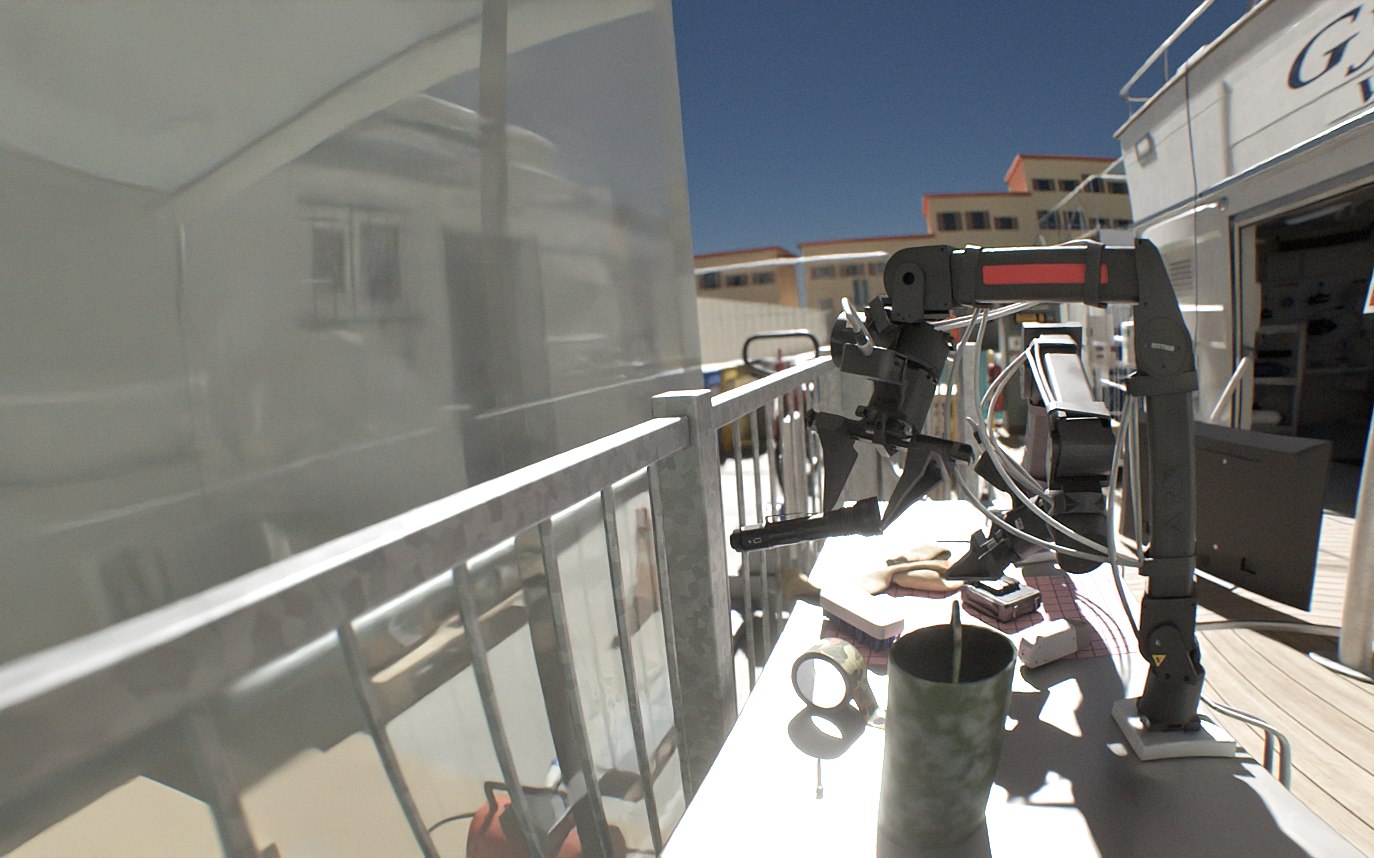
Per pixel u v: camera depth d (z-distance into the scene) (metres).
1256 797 0.388
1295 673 1.536
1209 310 3.853
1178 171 4.114
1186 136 3.872
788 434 1.342
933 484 0.574
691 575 0.683
